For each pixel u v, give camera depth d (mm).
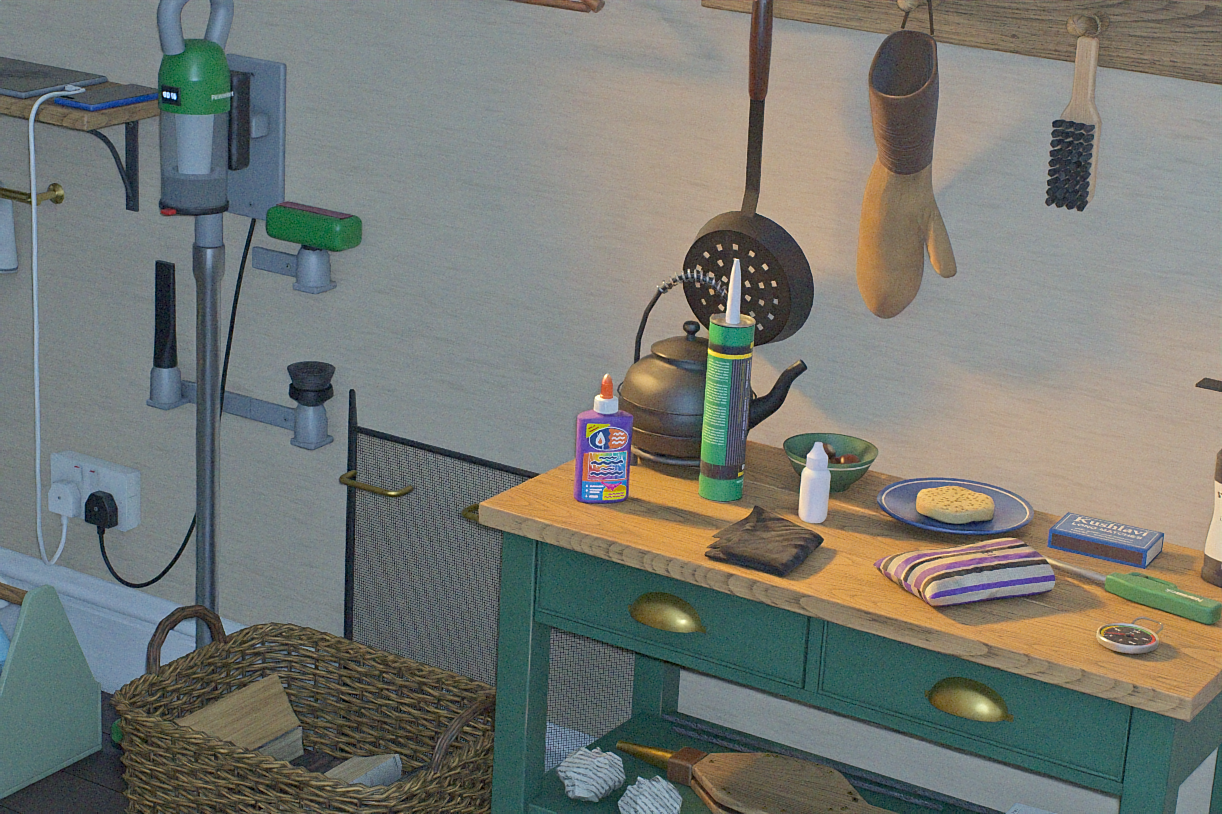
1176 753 2517
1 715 3449
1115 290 2838
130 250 3618
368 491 3491
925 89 2750
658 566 2749
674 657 2800
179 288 3586
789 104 3000
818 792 2973
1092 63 2732
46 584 3484
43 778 3552
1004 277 2906
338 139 3371
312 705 3312
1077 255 2852
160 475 3694
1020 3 2796
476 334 3327
